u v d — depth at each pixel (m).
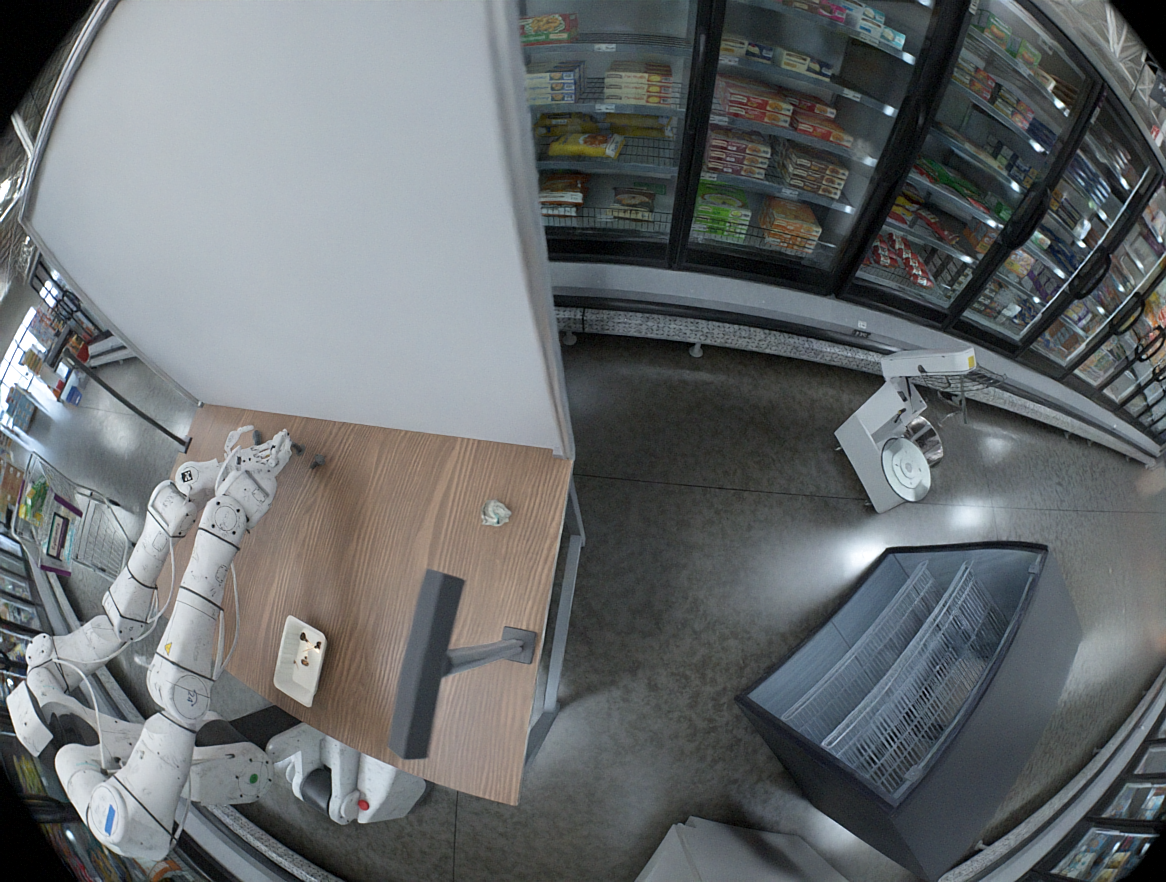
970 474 1.589
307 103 0.177
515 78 0.180
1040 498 1.492
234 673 0.534
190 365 0.627
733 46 0.768
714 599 1.395
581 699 1.239
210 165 0.197
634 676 1.276
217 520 0.409
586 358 1.877
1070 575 1.227
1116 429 1.402
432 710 0.253
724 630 1.341
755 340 1.699
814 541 1.479
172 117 0.116
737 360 1.877
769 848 0.798
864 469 1.496
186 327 0.477
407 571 0.671
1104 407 1.371
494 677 0.593
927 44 0.424
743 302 1.628
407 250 0.352
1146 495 1.344
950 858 0.295
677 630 1.348
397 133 0.226
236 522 0.441
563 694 1.247
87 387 2.186
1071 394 1.447
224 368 0.628
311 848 0.782
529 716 0.564
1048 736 0.781
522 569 0.679
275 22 0.091
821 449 1.663
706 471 1.622
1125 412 1.259
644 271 1.624
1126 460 1.574
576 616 1.376
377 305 0.437
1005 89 0.413
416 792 0.908
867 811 0.515
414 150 0.244
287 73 0.142
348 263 0.367
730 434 1.697
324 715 0.529
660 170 1.281
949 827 0.353
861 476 1.527
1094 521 1.356
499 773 0.513
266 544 0.678
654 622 1.363
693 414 1.741
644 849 0.948
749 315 1.674
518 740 0.543
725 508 1.551
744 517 1.533
